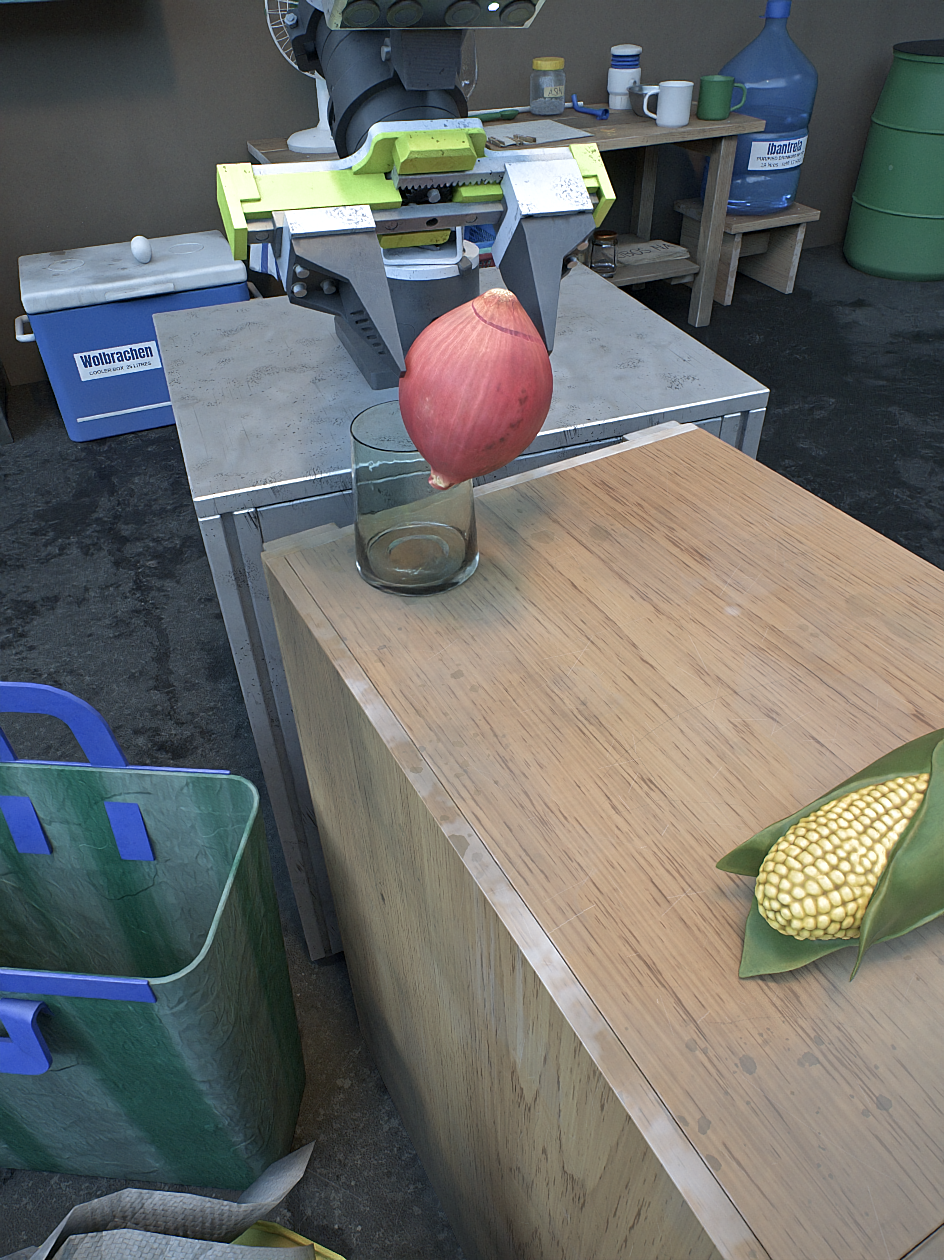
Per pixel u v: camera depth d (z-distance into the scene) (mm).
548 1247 463
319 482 628
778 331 2419
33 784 694
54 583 1586
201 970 558
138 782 681
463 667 458
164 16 1942
